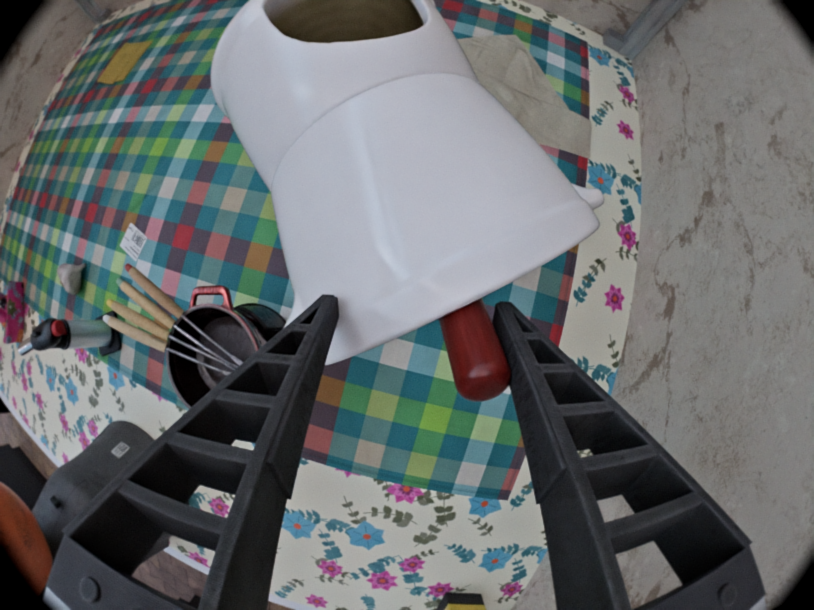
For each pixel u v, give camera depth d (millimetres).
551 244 92
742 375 209
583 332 447
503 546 425
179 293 418
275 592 399
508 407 435
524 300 443
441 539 421
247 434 63
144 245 417
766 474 135
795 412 126
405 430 427
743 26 150
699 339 290
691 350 300
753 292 213
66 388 391
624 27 428
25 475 795
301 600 401
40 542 101
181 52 435
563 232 95
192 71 434
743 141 220
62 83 412
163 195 423
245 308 354
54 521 161
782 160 160
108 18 429
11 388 368
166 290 417
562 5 448
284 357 71
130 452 345
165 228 421
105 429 366
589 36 483
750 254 221
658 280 394
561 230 95
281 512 50
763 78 154
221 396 58
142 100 426
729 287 252
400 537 419
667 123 385
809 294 134
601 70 477
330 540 413
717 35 211
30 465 922
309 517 413
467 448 430
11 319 335
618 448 57
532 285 445
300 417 64
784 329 163
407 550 418
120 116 422
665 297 372
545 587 373
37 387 381
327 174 104
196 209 425
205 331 350
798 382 132
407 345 432
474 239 91
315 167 107
